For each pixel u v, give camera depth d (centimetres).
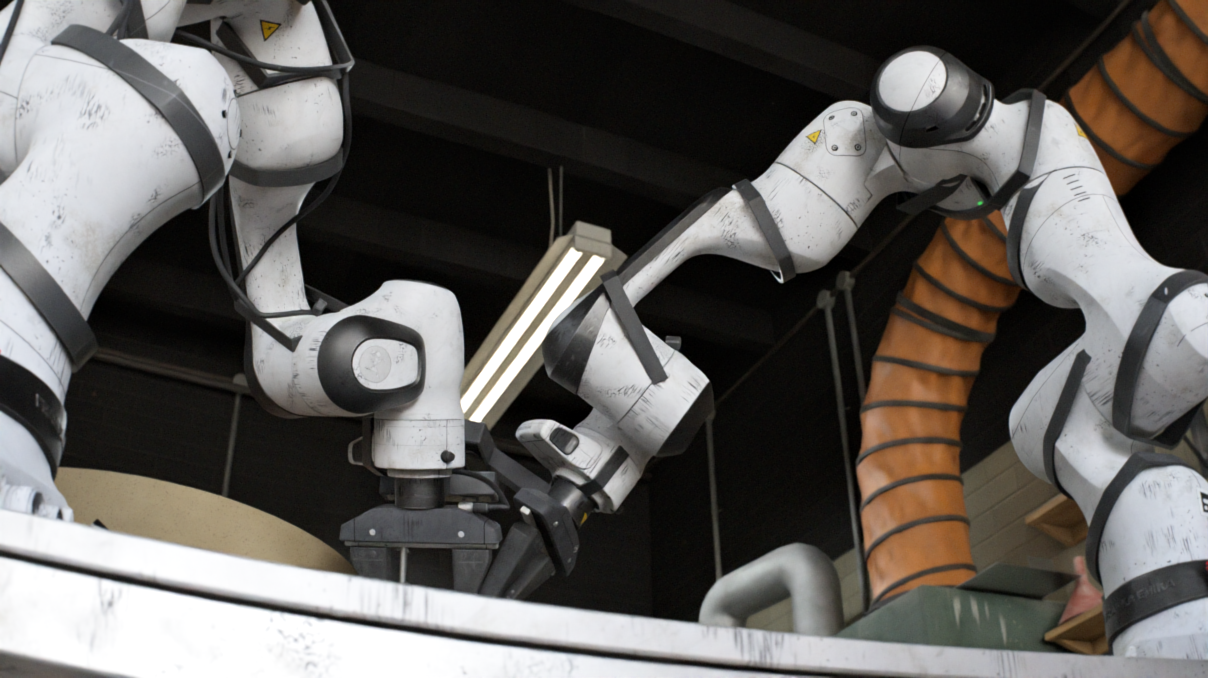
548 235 414.2
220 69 70.5
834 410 400.5
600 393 121.6
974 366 310.4
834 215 119.9
